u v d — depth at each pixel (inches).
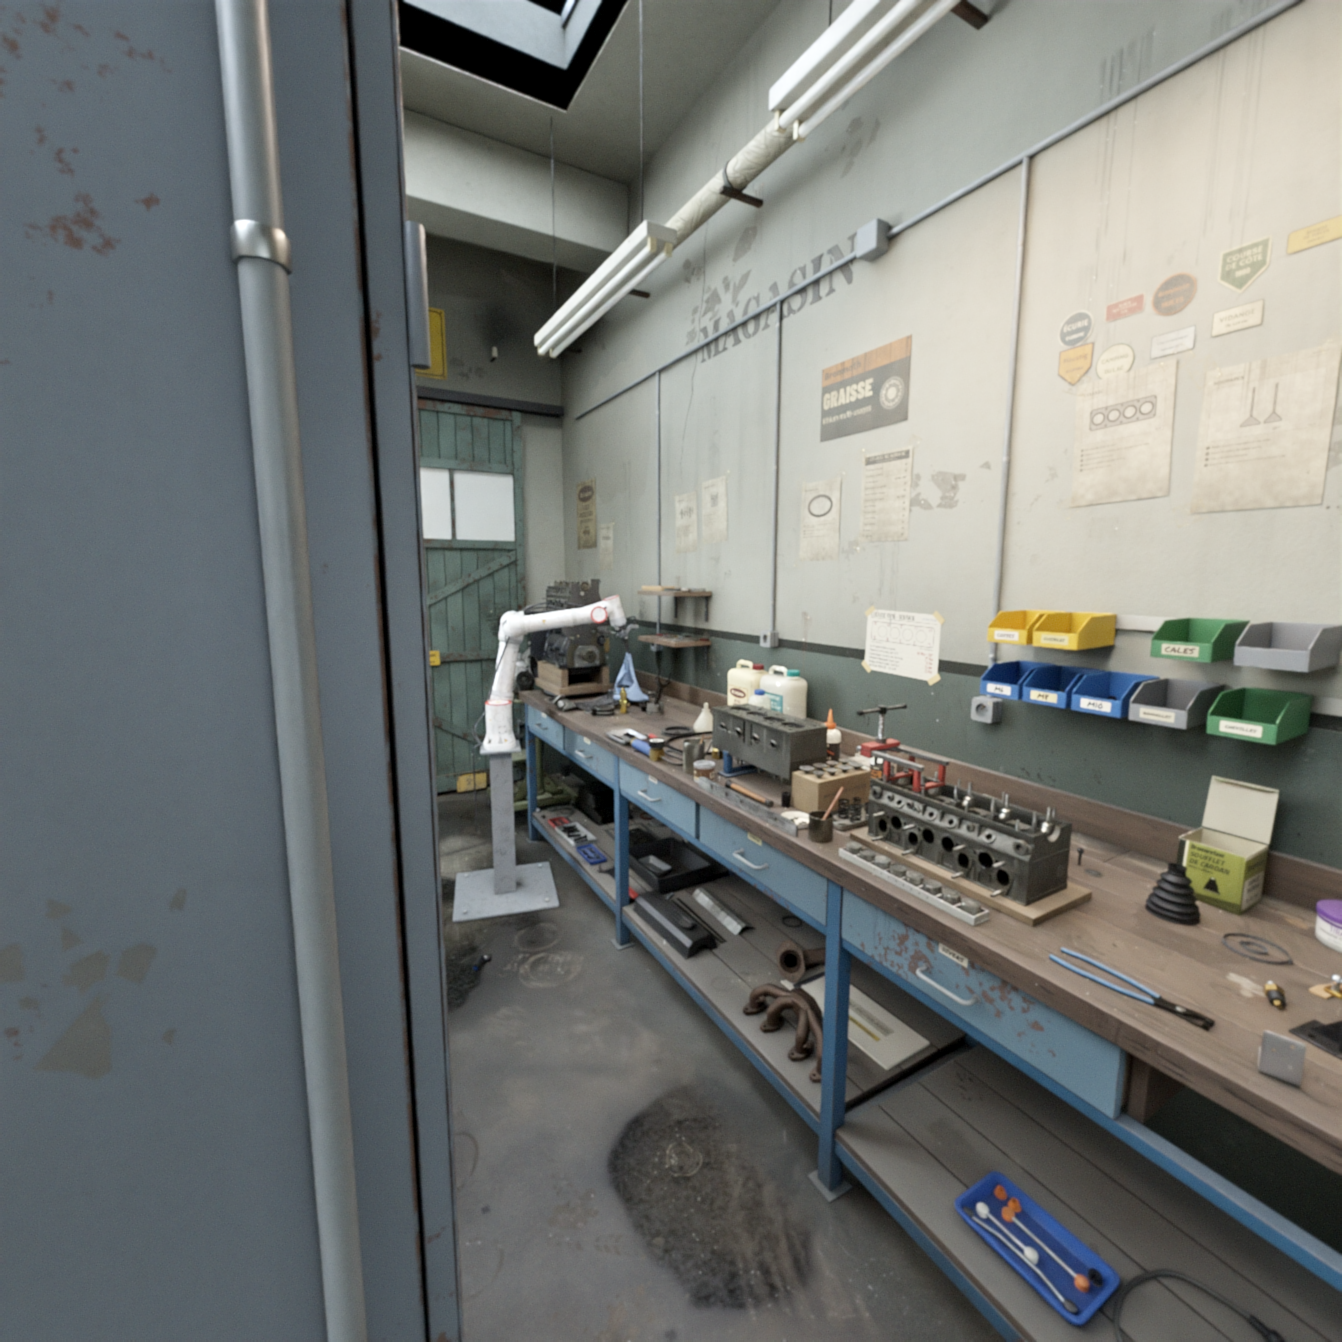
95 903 9.86
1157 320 56.03
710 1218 59.57
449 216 124.24
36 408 8.90
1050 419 64.50
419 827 12.29
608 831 132.36
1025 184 64.49
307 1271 12.11
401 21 102.11
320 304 10.44
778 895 66.31
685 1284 54.02
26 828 9.36
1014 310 66.22
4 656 9.03
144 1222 10.68
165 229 9.37
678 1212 60.13
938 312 74.77
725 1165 64.93
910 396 78.93
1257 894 49.44
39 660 9.22
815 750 72.70
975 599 73.06
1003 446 68.97
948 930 46.70
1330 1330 44.90
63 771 9.49
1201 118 52.46
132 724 9.84
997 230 67.99
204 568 10.07
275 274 9.26
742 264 106.02
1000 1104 64.09
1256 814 50.28
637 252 90.13
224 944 10.80
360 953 11.93
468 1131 68.87
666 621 136.55
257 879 10.93
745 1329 50.79
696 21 97.61
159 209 9.31
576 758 115.77
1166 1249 50.29
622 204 138.02
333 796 11.39
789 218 95.55
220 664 10.32
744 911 100.94
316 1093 10.85
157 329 9.45
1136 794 59.91
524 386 176.03
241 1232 11.45
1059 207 62.44
